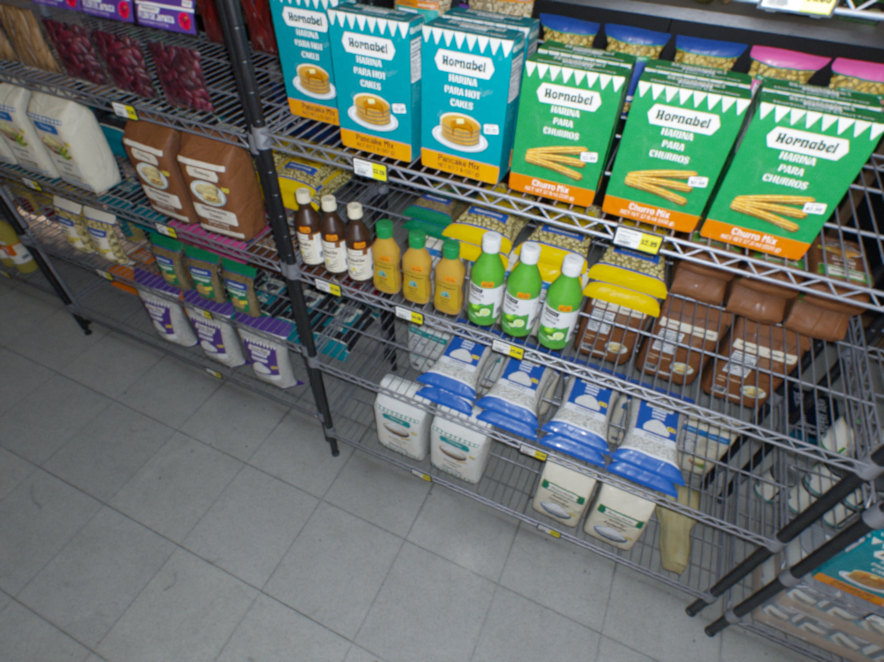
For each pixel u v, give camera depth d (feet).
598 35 6.653
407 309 3.538
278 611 4.662
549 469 4.405
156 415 6.101
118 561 4.926
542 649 4.512
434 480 5.106
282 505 5.366
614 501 4.231
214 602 4.699
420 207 4.049
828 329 3.331
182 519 5.231
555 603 4.778
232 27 2.687
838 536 3.159
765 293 3.373
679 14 6.123
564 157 2.433
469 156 2.643
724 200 2.260
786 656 4.530
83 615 4.593
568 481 4.353
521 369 4.131
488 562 5.021
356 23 2.437
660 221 2.443
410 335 5.590
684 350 4.209
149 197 4.367
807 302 3.325
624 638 4.591
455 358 4.195
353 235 3.408
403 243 8.653
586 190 2.500
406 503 5.422
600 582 4.921
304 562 4.970
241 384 5.874
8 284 7.643
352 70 2.606
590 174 2.439
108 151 4.602
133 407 6.171
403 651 4.470
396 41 2.411
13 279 7.725
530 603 4.772
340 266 3.682
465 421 4.164
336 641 4.509
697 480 5.711
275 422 6.081
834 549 3.202
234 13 2.642
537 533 5.237
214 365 6.666
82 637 4.473
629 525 4.270
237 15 2.656
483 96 2.403
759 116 2.003
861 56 5.714
